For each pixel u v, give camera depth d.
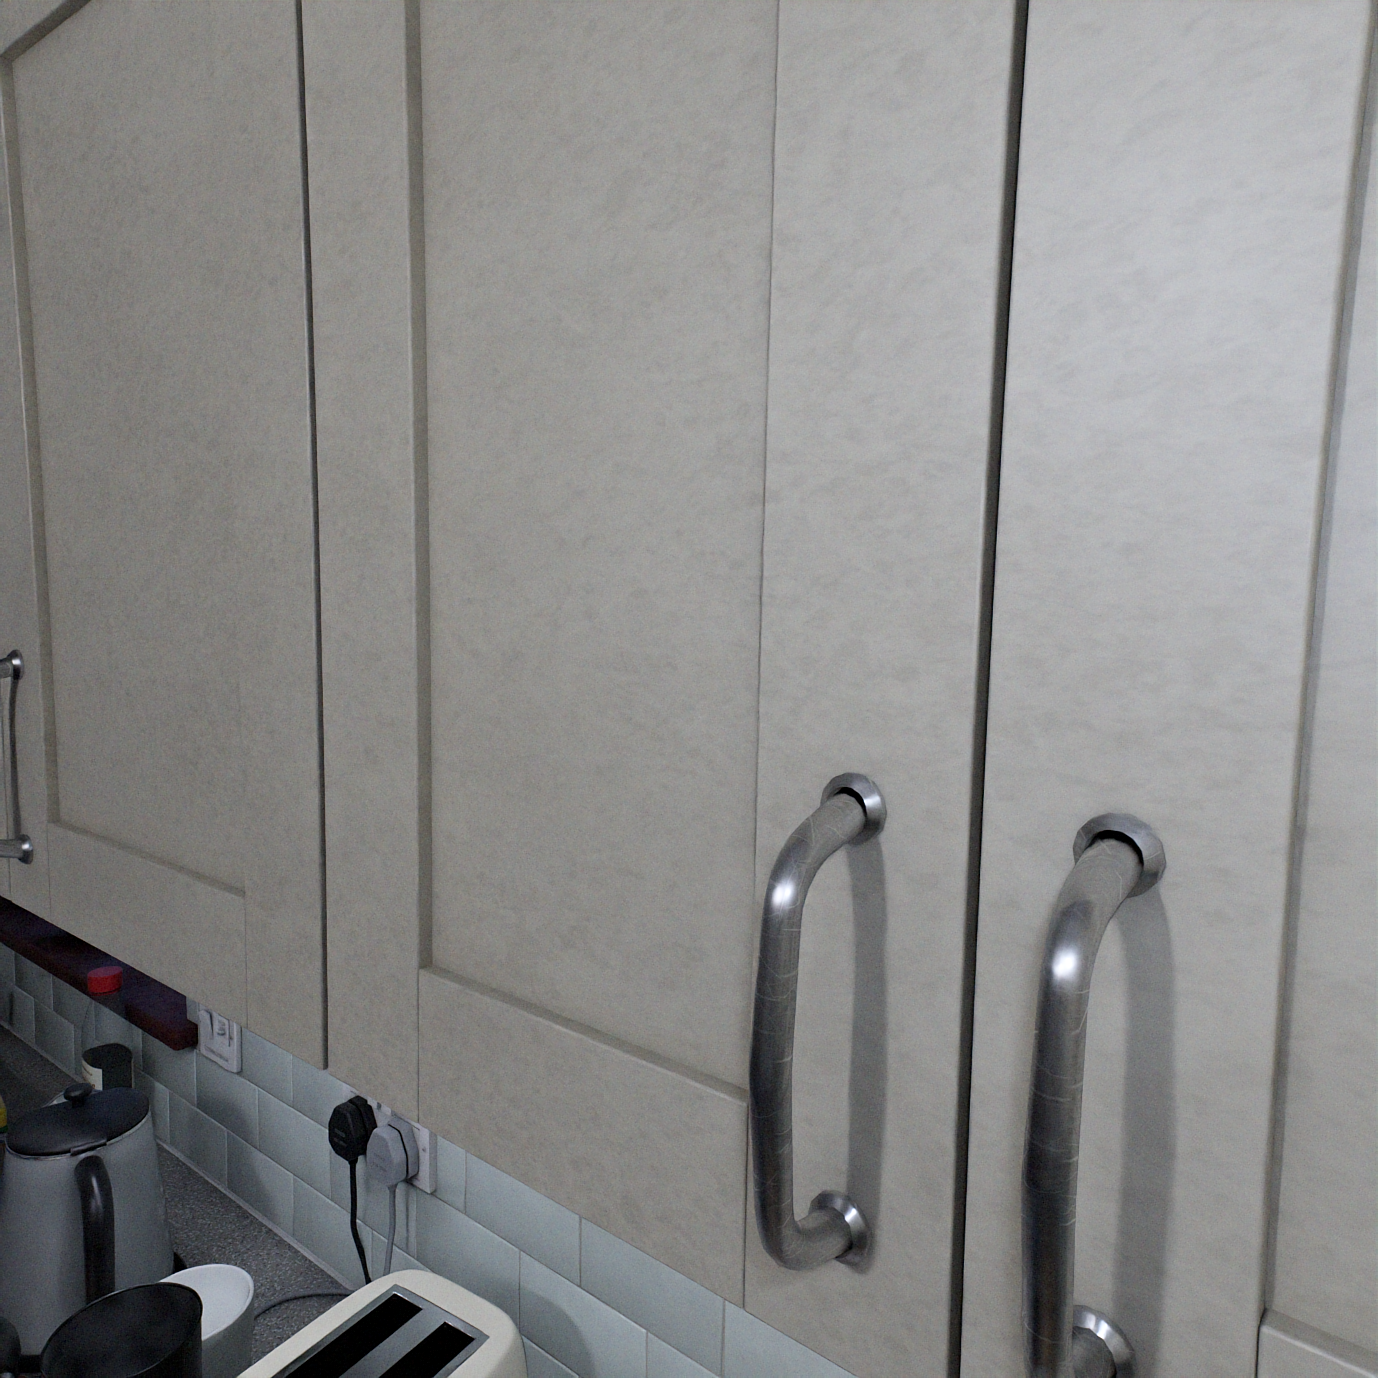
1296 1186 0.233
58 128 0.599
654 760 0.346
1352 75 0.206
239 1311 0.904
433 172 0.396
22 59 0.620
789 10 0.284
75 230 0.596
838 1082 0.299
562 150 0.352
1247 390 0.221
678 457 0.330
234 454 0.490
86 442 0.611
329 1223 1.101
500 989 0.407
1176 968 0.238
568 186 0.352
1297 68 0.212
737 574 0.318
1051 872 0.255
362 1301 0.794
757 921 0.313
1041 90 0.243
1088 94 0.237
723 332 0.315
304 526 0.457
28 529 0.656
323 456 0.444
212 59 0.489
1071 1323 0.221
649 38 0.325
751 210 0.306
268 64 0.446
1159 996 0.241
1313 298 0.212
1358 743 0.219
